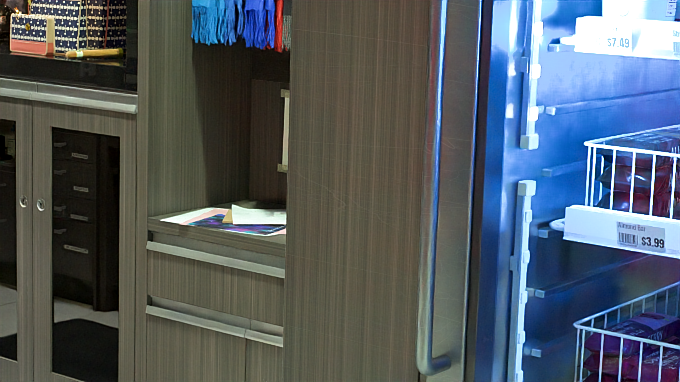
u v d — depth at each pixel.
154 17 3.294
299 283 1.724
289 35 3.147
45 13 3.664
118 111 3.371
